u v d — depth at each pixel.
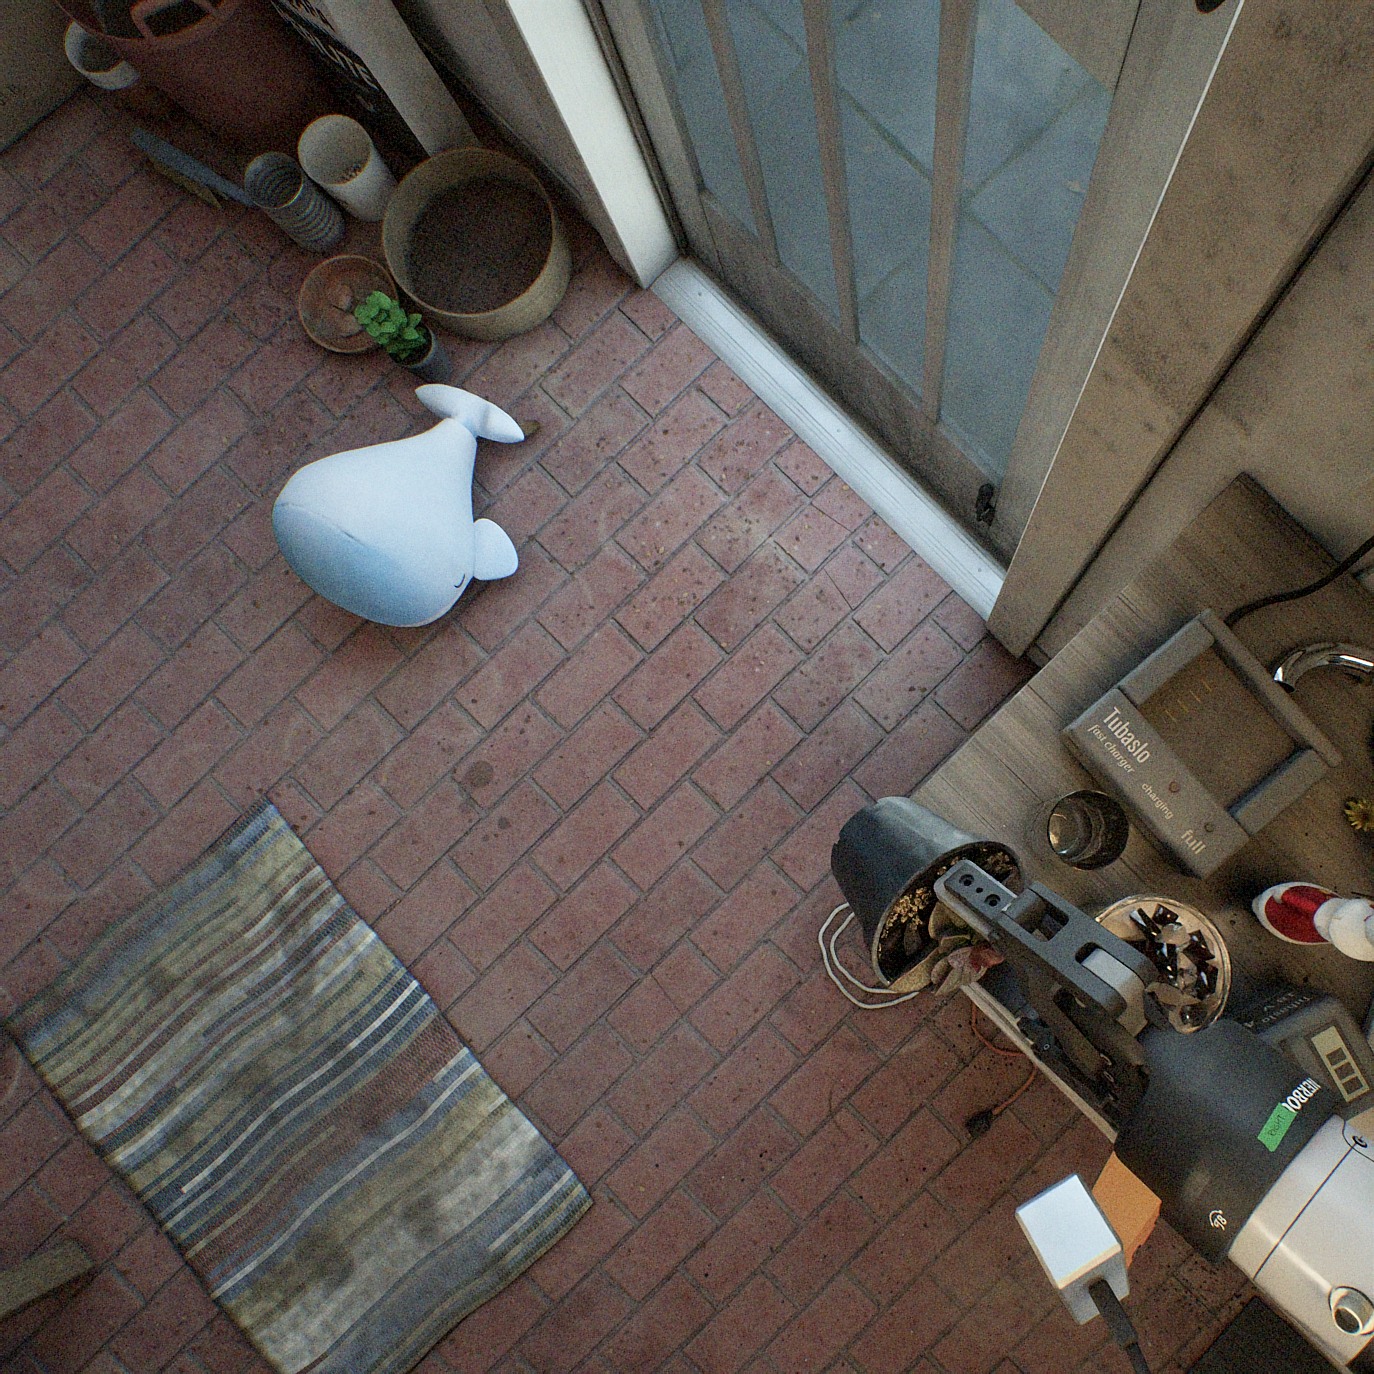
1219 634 0.550
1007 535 1.307
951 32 0.619
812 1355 1.365
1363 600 0.601
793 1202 1.375
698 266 1.430
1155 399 0.585
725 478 1.423
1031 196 0.709
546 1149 1.372
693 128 1.101
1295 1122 0.244
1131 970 0.259
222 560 1.422
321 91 1.398
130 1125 1.378
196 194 1.445
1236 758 0.567
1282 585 0.602
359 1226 1.372
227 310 1.442
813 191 0.985
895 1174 1.376
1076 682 0.600
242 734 1.411
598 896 1.396
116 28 1.307
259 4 1.241
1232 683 0.569
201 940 1.391
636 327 1.436
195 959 1.390
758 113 0.946
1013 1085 1.379
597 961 1.392
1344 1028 0.512
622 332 1.434
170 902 1.392
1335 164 0.364
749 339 1.425
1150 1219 0.262
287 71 1.329
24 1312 1.376
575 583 1.417
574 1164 1.379
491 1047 1.390
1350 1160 0.239
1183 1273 1.366
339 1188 1.375
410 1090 1.379
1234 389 0.551
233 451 1.432
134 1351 1.373
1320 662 0.579
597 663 1.411
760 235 1.161
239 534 1.424
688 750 1.404
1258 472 0.597
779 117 0.918
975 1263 1.368
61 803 1.409
